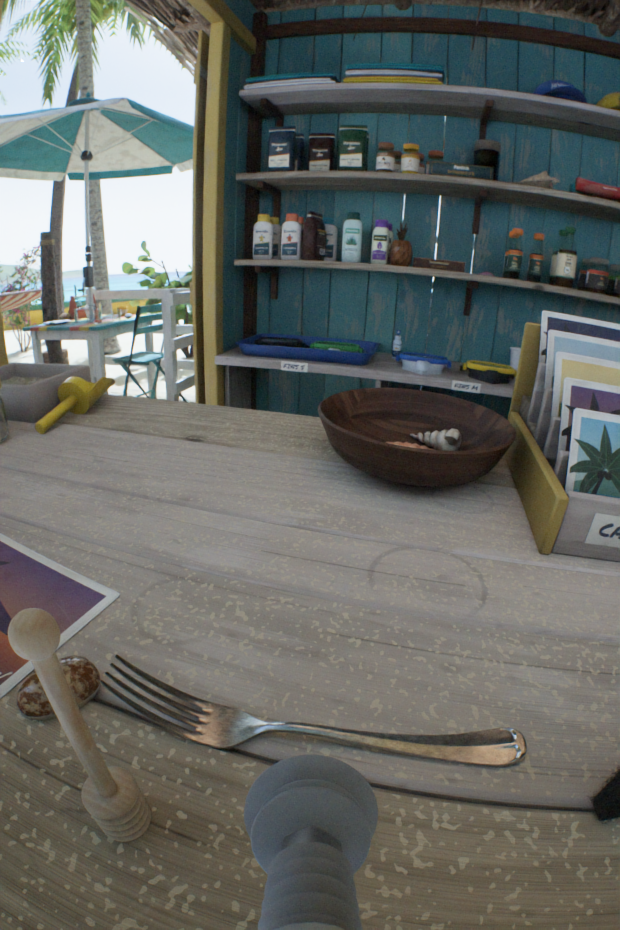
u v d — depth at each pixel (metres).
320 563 0.291
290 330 1.736
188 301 3.014
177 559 0.287
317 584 0.272
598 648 0.217
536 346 0.434
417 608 0.253
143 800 0.130
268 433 0.507
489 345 1.560
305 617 0.244
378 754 0.167
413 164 1.196
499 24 1.040
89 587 0.252
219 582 0.268
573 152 1.192
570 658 0.212
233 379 1.638
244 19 1.152
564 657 0.214
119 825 0.119
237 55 1.190
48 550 0.283
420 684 0.202
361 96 1.170
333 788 0.086
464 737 0.171
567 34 0.988
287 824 0.078
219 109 1.154
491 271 1.450
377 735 0.169
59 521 0.317
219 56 1.072
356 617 0.246
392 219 1.465
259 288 1.696
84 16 3.474
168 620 0.235
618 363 0.353
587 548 0.296
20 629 0.083
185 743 0.167
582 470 0.306
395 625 0.240
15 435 0.477
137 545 0.298
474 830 0.133
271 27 1.221
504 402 1.630
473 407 0.461
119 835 0.121
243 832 0.134
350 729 0.170
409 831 0.135
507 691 0.196
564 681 0.198
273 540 0.314
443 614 0.249
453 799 0.151
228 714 0.181
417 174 1.184
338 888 0.054
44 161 3.040
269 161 1.287
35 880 0.103
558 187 1.261
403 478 0.357
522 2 0.997
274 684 0.200
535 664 0.211
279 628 0.236
